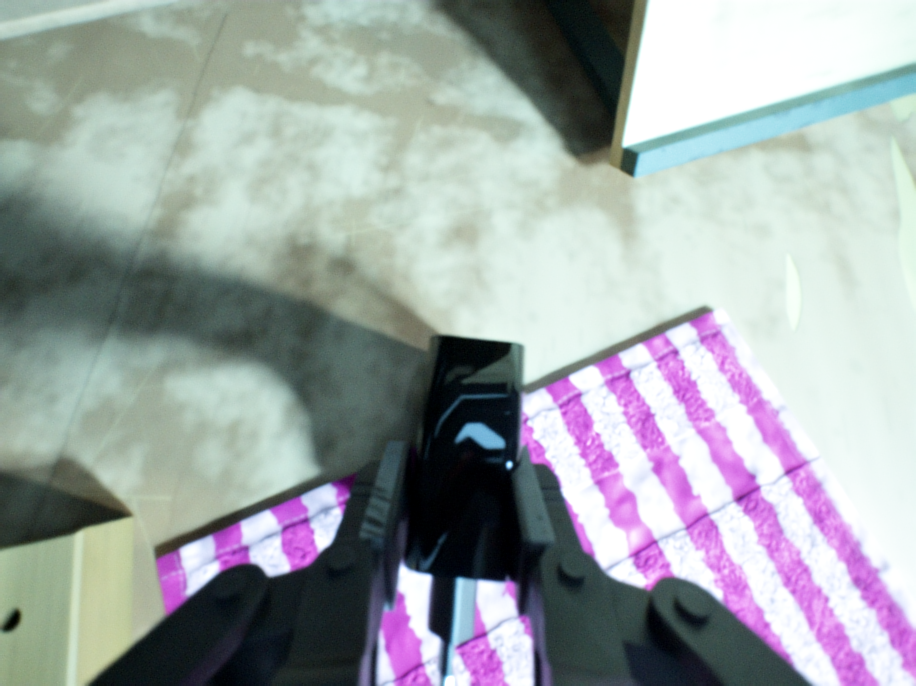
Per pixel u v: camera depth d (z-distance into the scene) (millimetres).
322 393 167
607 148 206
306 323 175
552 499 94
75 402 163
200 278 181
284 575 75
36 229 186
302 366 170
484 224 192
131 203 191
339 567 69
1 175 194
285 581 73
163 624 61
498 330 176
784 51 175
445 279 183
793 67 182
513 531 91
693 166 204
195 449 159
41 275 179
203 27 225
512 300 180
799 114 186
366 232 189
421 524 94
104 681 54
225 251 185
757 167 205
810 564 148
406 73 218
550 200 196
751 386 167
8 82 211
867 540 151
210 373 168
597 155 205
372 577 69
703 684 56
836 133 212
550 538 78
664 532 150
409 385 168
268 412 164
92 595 128
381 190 196
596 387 166
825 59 184
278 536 147
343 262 184
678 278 185
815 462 159
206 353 171
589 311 180
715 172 203
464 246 188
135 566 147
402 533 97
